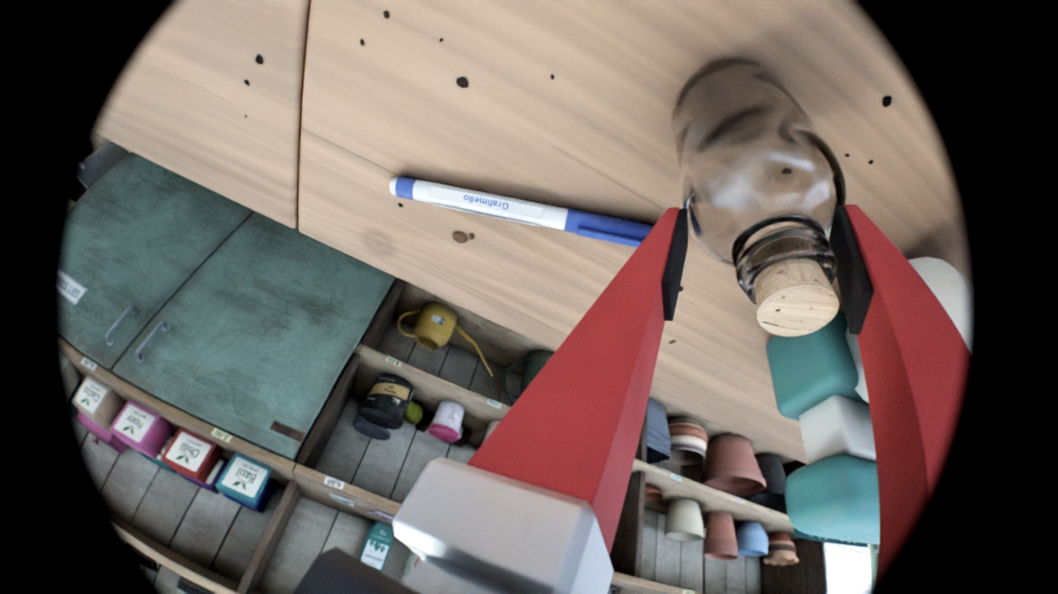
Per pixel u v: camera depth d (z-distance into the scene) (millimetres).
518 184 183
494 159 176
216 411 956
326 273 1306
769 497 1956
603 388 61
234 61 163
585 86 145
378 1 135
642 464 1442
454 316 1635
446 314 1602
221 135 196
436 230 216
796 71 122
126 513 1009
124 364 904
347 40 148
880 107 121
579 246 203
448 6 133
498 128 165
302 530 1227
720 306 211
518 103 155
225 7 143
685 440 1759
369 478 1408
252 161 206
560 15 128
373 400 1233
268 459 954
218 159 210
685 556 1746
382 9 137
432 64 150
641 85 140
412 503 50
